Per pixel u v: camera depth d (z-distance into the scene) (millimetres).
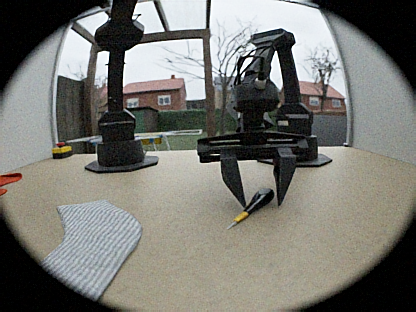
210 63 1823
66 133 1661
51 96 635
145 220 206
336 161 454
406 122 355
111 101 428
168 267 123
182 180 362
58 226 165
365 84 515
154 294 87
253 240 161
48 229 153
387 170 325
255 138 261
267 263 123
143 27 270
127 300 75
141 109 10544
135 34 287
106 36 264
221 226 193
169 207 244
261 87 191
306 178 336
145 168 461
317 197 246
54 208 212
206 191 302
